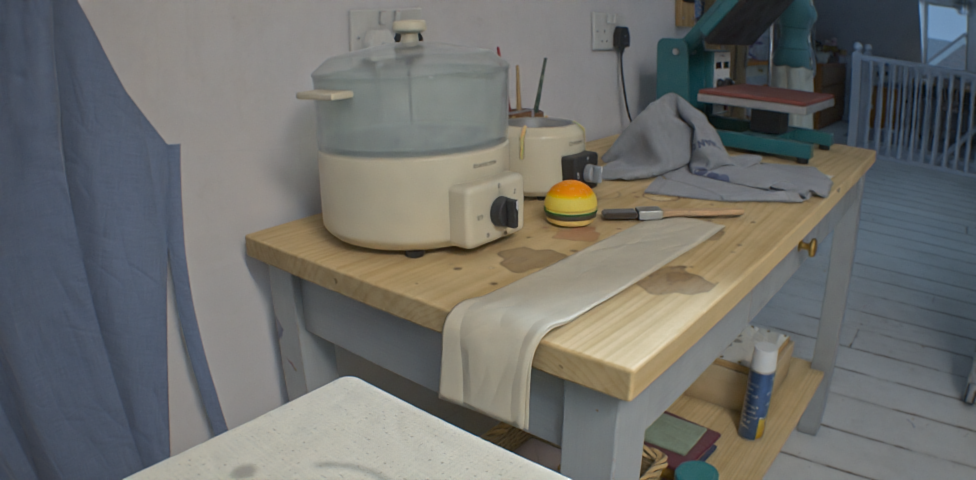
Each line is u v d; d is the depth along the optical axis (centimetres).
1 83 51.8
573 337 56.2
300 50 88.3
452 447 25.0
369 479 23.0
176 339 81.6
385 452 24.6
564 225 84.7
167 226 72.8
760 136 130.8
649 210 87.2
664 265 72.1
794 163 126.3
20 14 52.6
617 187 105.6
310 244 80.3
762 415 132.9
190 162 78.8
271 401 96.1
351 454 24.4
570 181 85.3
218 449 24.2
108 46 66.1
